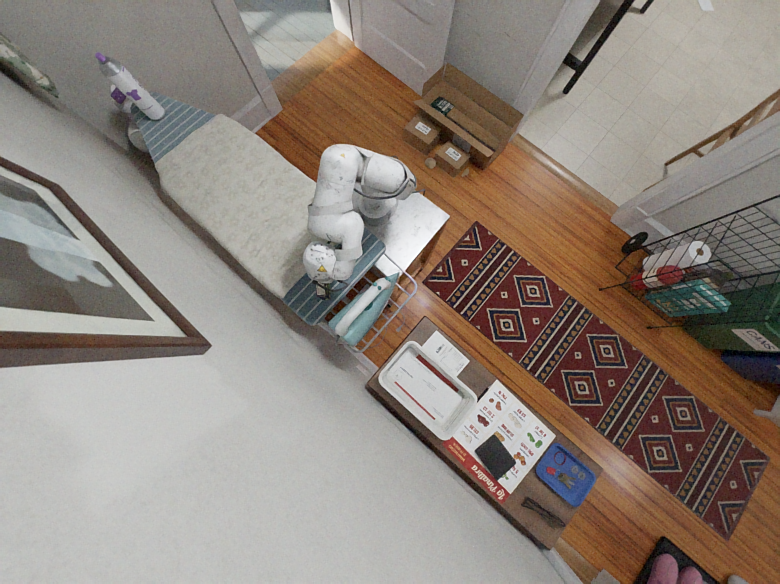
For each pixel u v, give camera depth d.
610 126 2.112
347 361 1.214
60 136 0.722
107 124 1.348
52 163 0.525
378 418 0.795
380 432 0.695
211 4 1.346
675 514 1.573
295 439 0.375
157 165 0.971
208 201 0.948
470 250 1.874
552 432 0.931
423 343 0.983
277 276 0.899
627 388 1.710
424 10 1.579
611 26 1.675
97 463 0.171
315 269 0.643
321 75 2.153
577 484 0.897
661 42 2.307
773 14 2.427
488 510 0.838
